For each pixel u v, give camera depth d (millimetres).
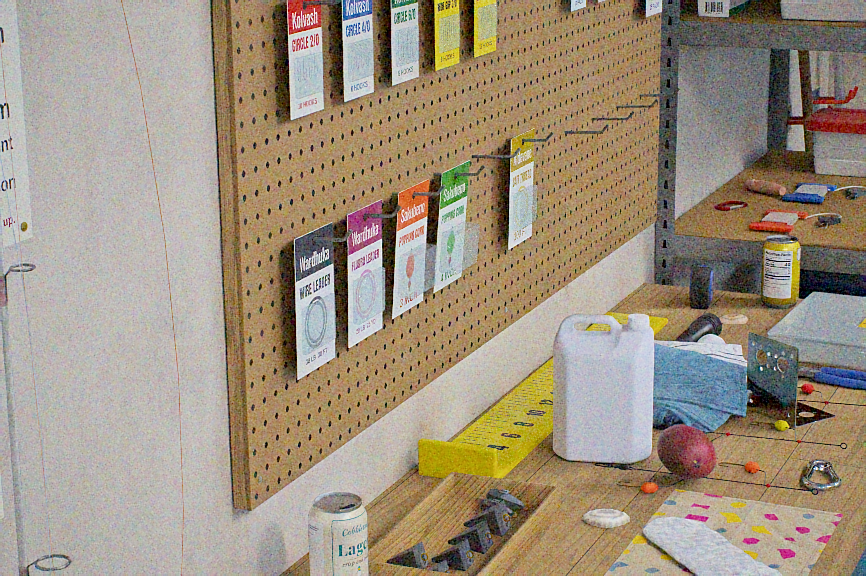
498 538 2158
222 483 1937
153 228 1761
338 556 1956
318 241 1970
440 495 2248
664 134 3298
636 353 2367
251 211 1887
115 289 1710
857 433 2516
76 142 1628
